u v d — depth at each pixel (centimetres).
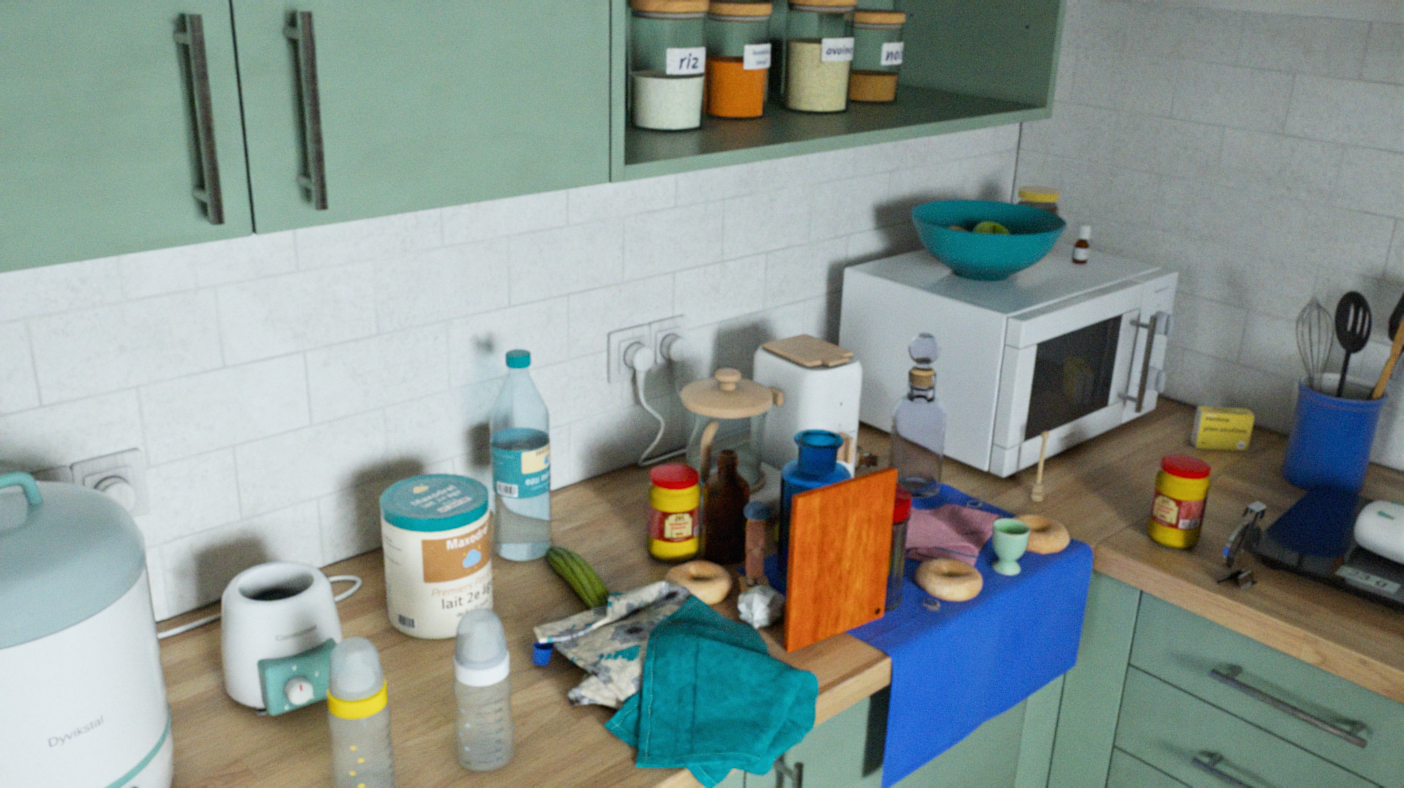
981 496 189.4
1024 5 186.2
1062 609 173.2
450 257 162.8
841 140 158.5
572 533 174.4
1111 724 185.9
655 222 185.0
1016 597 163.4
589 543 171.9
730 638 143.5
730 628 148.8
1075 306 192.0
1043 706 189.0
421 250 159.7
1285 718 164.7
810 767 150.1
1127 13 219.6
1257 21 203.3
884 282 201.6
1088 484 194.5
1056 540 172.1
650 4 151.0
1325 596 164.2
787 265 207.4
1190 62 213.1
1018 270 199.3
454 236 162.3
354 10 110.4
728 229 195.7
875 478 146.8
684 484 163.2
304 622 132.1
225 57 104.0
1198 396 225.8
